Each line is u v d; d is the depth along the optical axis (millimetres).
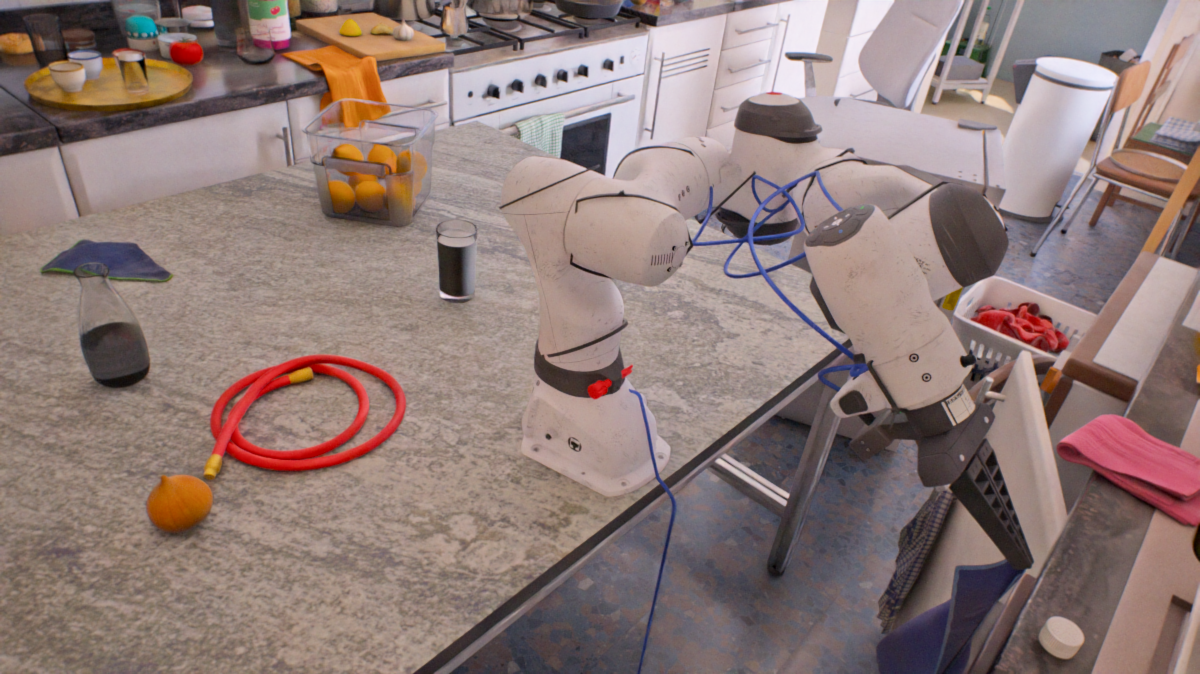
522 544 990
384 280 1458
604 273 963
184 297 1352
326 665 833
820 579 1981
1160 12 5378
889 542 2105
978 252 746
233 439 1073
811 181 1001
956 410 727
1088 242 3813
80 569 898
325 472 1056
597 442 1065
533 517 1028
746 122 1107
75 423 1084
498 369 1275
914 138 2138
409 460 1090
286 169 1800
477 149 2004
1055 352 2717
